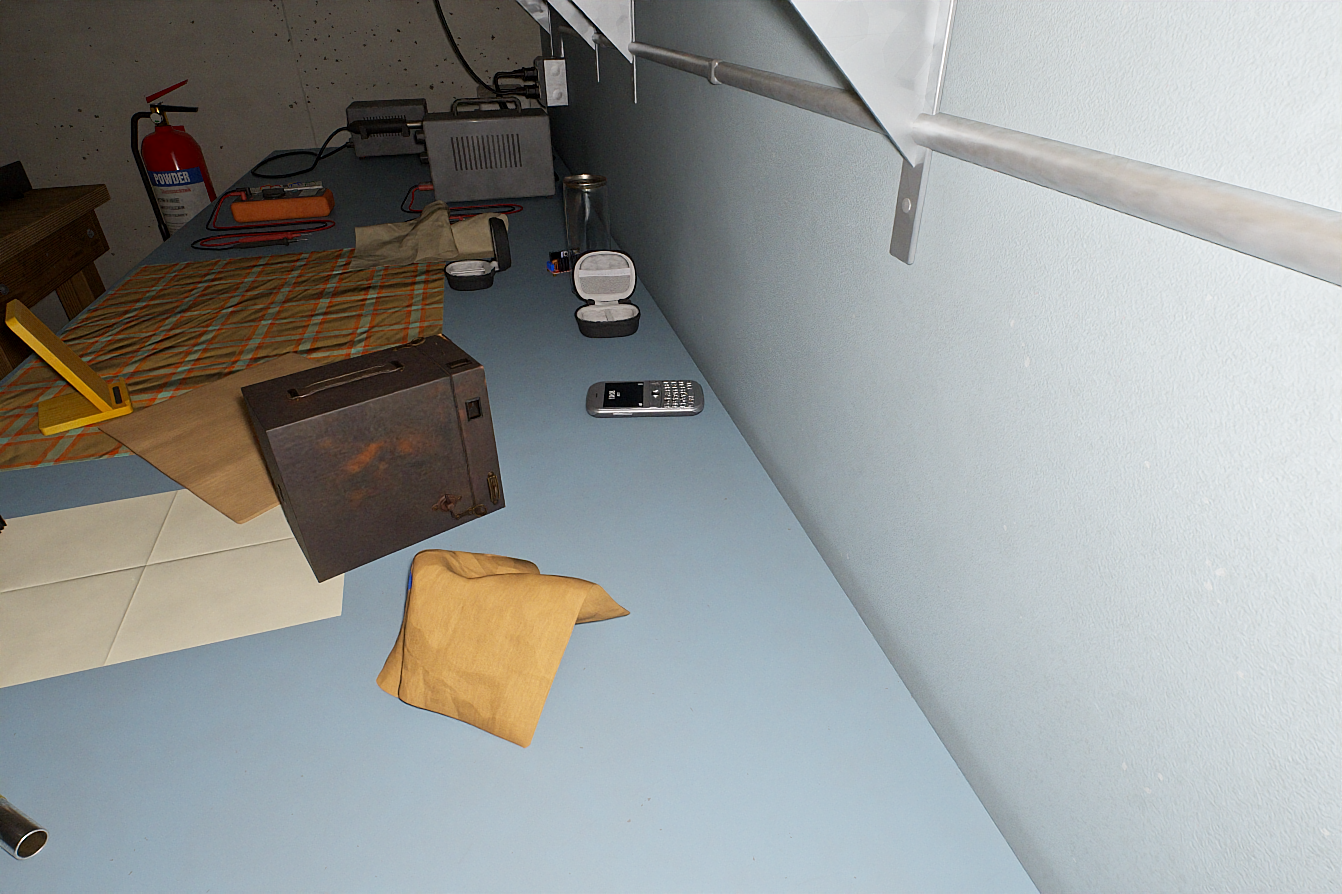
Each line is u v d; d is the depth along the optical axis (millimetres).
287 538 577
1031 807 361
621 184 1200
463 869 356
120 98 1940
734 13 603
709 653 474
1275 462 219
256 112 2038
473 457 569
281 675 460
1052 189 292
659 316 971
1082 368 290
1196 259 236
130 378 823
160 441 696
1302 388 209
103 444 700
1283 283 210
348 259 1193
